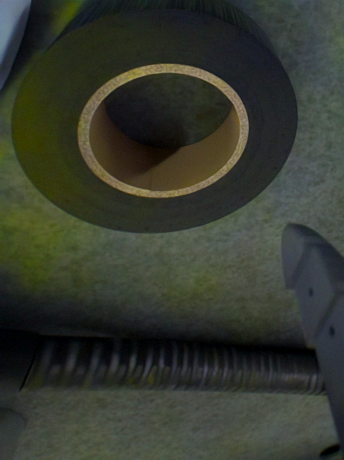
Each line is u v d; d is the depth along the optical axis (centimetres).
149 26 8.6
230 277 15.6
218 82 9.6
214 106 12.1
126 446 19.0
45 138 9.1
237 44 9.3
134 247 13.7
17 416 15.9
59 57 8.4
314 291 6.9
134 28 8.5
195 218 11.3
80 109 9.0
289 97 10.3
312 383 17.8
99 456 18.8
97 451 18.6
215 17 8.9
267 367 17.0
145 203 10.6
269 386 16.8
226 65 9.4
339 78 12.8
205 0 9.8
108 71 8.8
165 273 14.6
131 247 13.7
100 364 13.9
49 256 13.0
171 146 12.3
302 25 11.6
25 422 16.3
